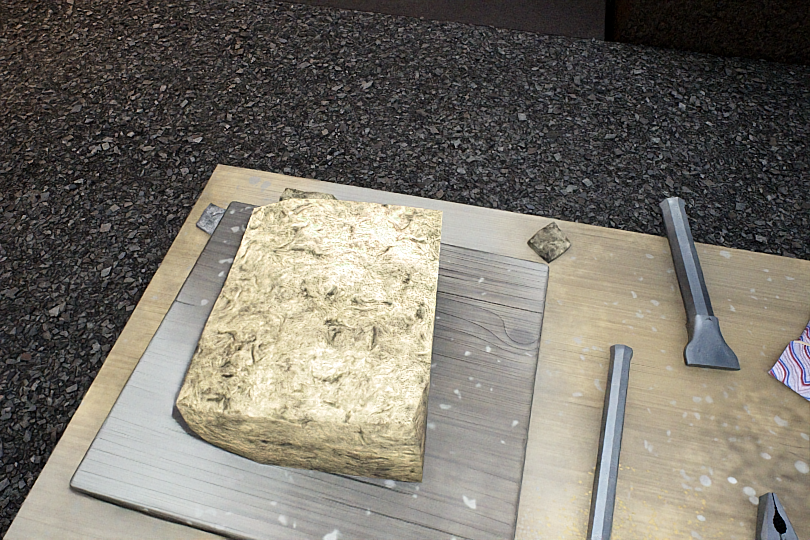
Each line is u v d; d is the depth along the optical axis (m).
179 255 0.584
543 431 0.476
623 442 0.471
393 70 1.942
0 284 1.437
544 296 0.504
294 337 0.358
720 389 0.497
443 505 0.401
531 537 0.429
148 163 1.685
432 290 0.380
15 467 1.175
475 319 0.488
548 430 0.477
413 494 0.405
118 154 1.711
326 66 1.960
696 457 0.463
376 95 1.868
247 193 0.634
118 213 1.575
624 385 0.481
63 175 1.663
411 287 0.381
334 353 0.353
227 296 0.381
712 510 0.440
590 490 0.449
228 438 0.373
